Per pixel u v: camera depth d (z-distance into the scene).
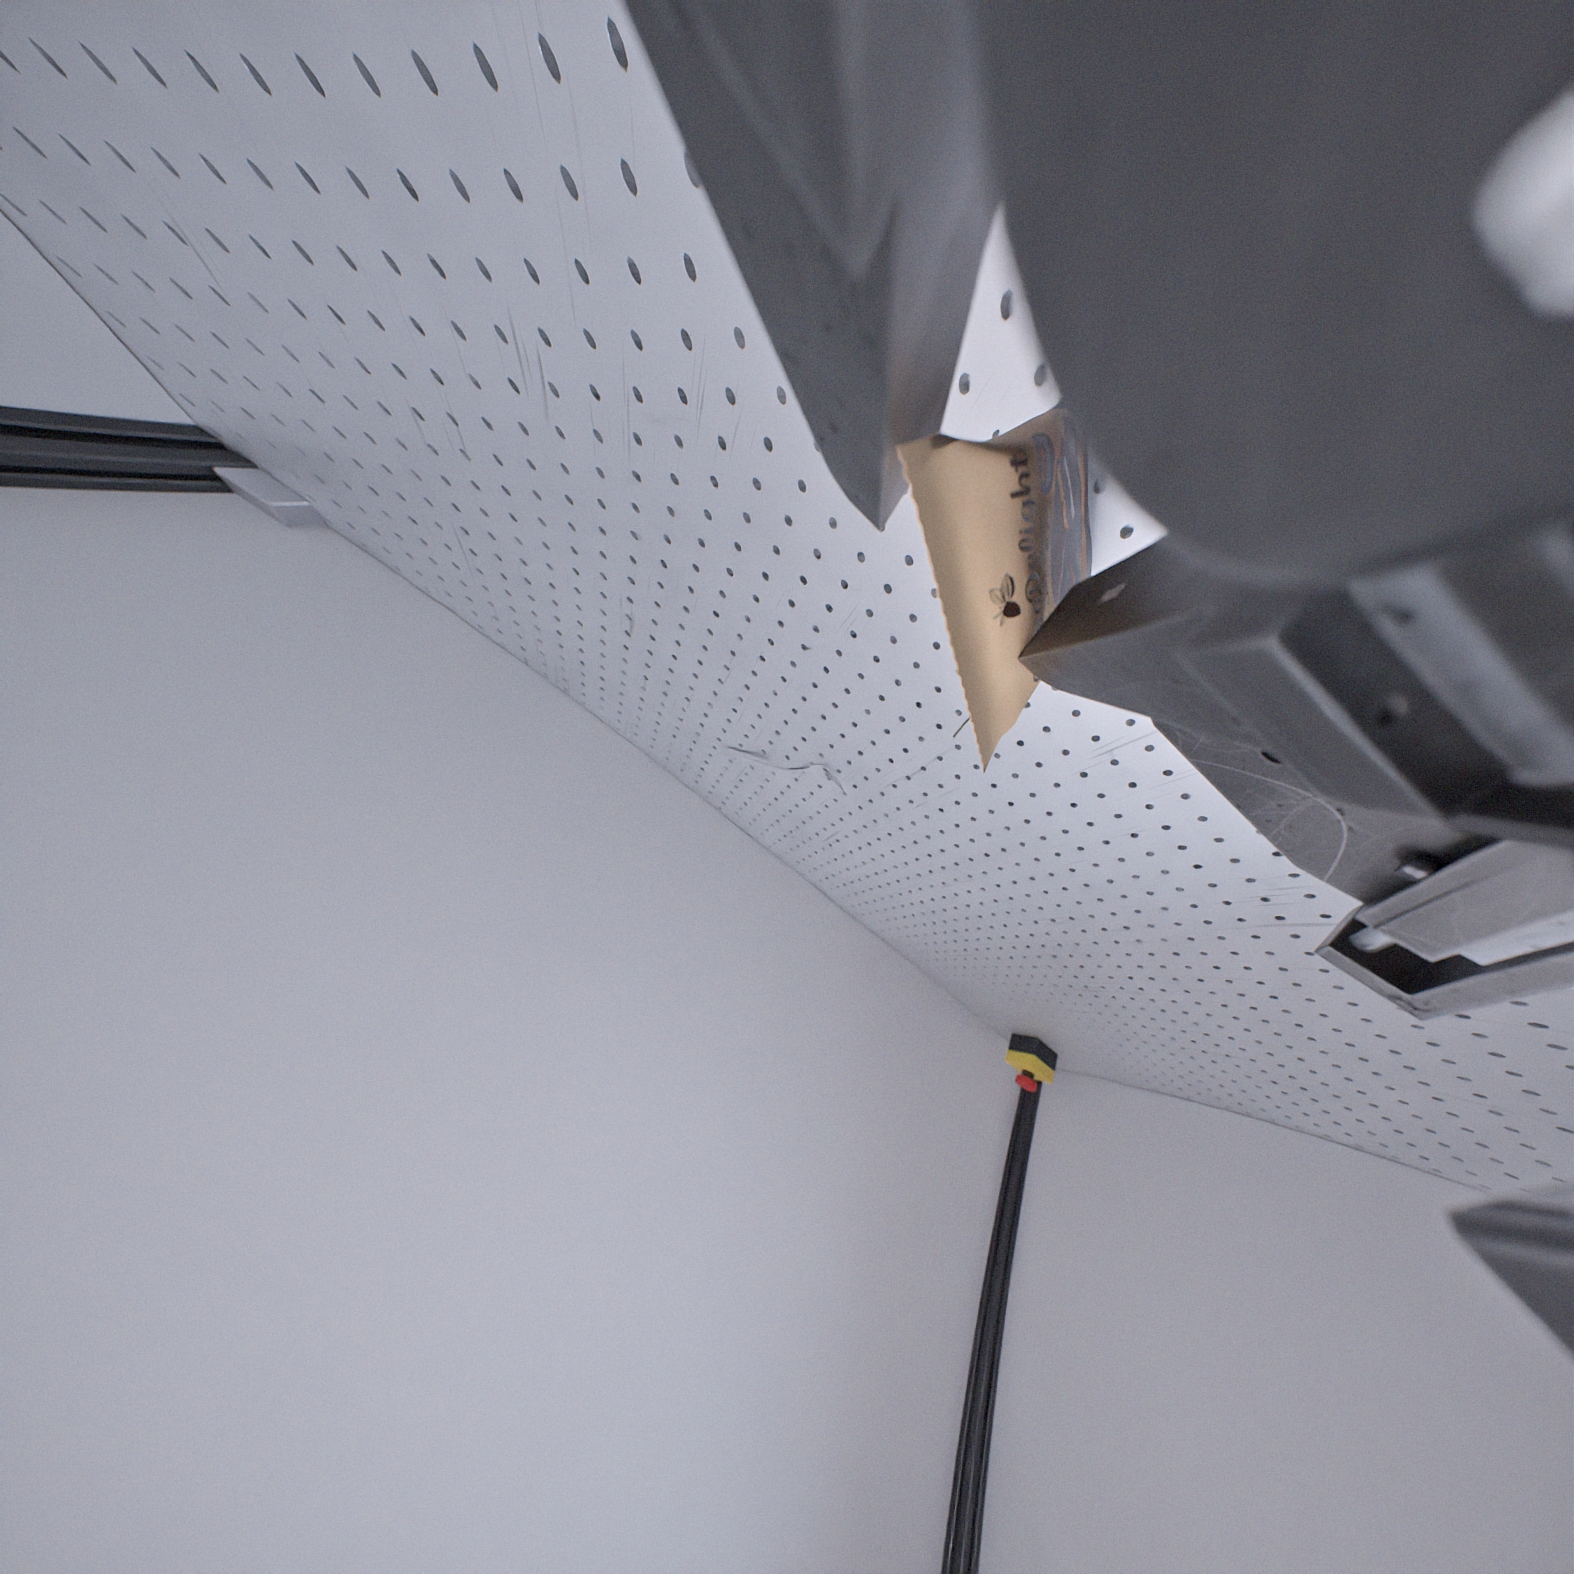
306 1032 0.414
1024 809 0.375
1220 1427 0.519
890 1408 0.593
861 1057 0.689
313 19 0.235
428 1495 0.406
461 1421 0.416
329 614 0.499
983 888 0.505
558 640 0.501
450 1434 0.413
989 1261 0.718
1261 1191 0.585
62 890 0.390
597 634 0.460
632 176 0.214
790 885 0.701
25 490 0.447
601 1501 0.449
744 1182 0.552
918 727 0.358
